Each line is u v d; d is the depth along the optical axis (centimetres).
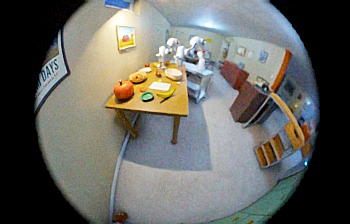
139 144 113.0
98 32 27.2
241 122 157.4
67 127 21.8
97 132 54.9
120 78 84.7
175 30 340.3
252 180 68.9
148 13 81.4
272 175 58.0
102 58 47.2
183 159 104.3
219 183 78.0
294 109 151.5
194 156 107.9
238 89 266.4
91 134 46.8
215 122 153.6
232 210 40.7
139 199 57.7
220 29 213.1
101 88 57.1
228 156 106.4
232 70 256.4
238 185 70.0
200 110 173.2
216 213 43.8
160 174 87.2
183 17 163.0
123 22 47.4
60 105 15.7
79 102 33.7
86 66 32.8
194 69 153.6
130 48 85.6
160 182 79.6
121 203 45.4
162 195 67.1
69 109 24.2
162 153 108.1
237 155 106.1
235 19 81.1
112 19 31.0
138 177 79.6
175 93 80.1
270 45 82.9
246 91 123.3
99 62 45.5
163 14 138.1
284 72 71.5
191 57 224.6
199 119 156.2
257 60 158.8
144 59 140.0
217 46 384.9
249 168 86.0
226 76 305.5
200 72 144.6
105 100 65.4
